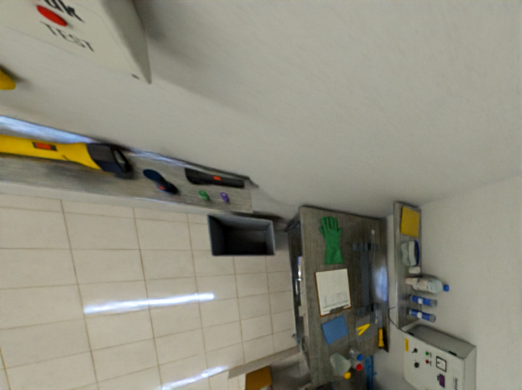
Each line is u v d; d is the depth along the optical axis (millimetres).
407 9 219
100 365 964
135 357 1043
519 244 696
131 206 996
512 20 231
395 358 1401
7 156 382
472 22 232
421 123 408
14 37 240
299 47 257
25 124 386
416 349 957
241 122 396
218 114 373
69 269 891
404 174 660
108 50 194
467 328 898
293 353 1568
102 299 959
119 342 1003
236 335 1368
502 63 282
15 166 388
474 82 313
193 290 1196
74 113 364
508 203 714
